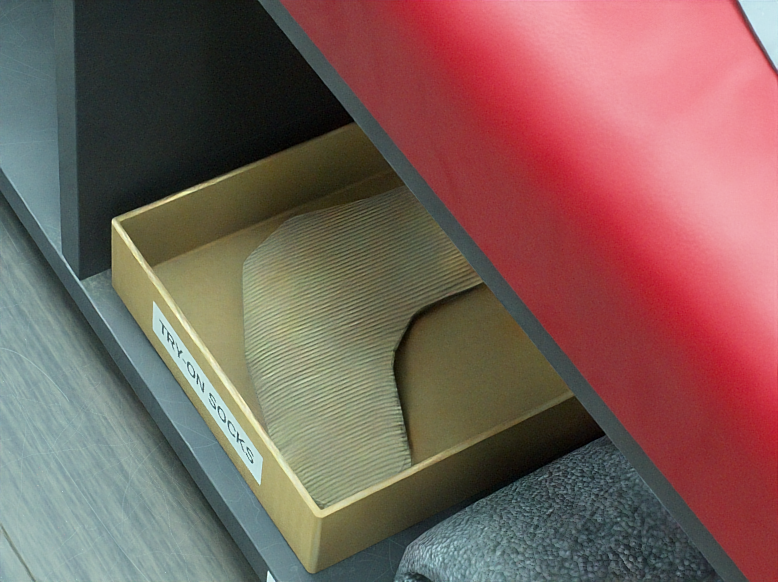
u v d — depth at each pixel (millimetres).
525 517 846
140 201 926
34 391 989
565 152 536
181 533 951
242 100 914
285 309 930
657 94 535
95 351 1006
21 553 936
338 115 962
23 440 972
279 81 919
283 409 900
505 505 856
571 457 881
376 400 910
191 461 901
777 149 527
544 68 543
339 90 635
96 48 837
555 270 554
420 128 590
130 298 928
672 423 533
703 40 548
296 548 866
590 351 555
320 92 942
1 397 985
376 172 995
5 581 927
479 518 851
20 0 1047
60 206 926
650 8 553
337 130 954
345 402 906
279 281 939
